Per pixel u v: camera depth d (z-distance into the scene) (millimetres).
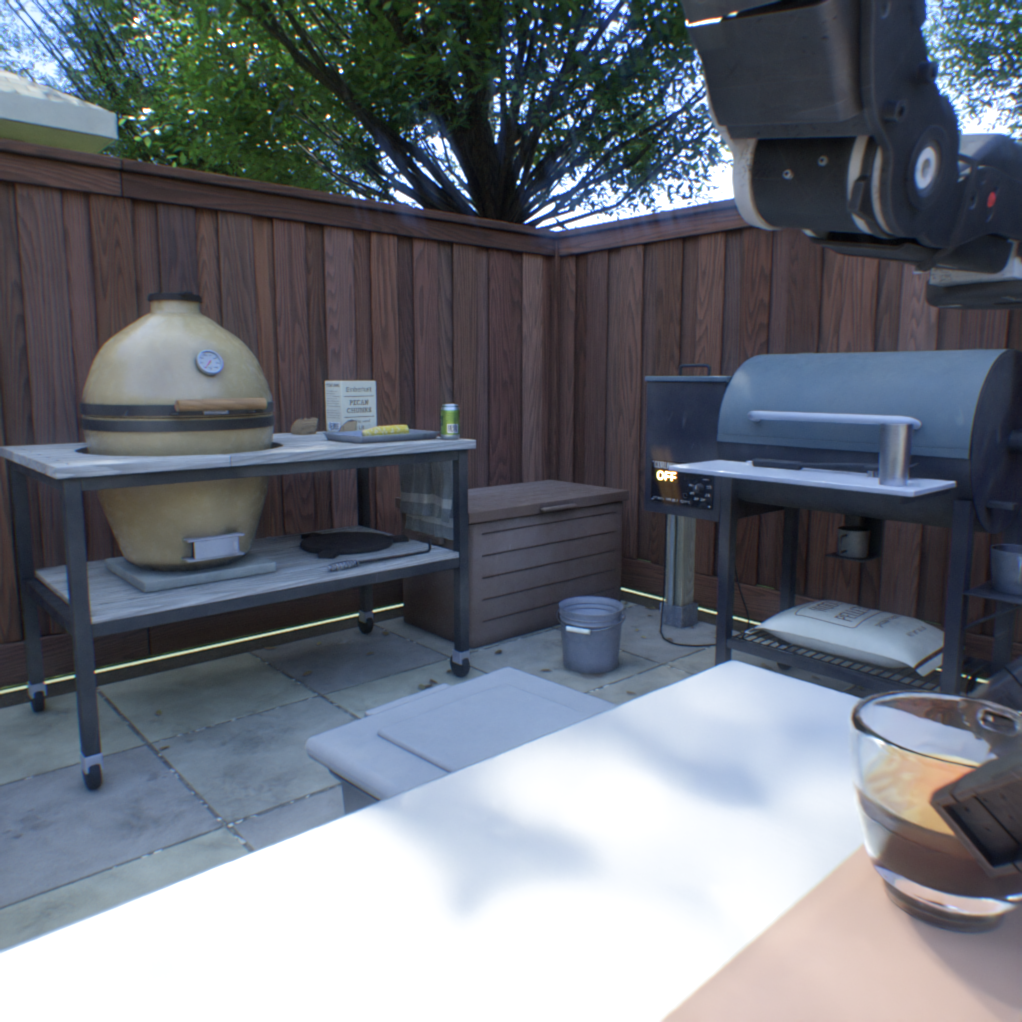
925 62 327
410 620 3559
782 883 290
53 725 2521
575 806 342
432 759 1032
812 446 2376
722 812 337
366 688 2838
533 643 3325
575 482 4454
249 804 2062
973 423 2062
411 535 3492
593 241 4155
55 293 2813
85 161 2796
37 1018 226
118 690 2806
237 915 271
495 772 371
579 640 2966
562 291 4379
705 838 318
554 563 3507
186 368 2274
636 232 3942
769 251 3445
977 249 436
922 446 2146
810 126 348
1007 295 490
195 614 2250
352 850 309
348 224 3515
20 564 2526
